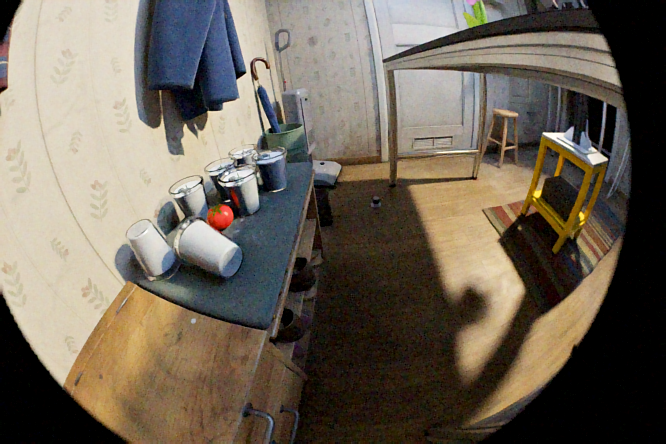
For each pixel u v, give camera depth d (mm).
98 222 233
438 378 253
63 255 138
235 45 499
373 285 653
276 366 216
